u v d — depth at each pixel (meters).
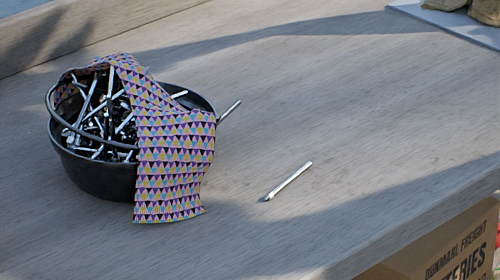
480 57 1.779
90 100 1.449
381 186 1.478
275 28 1.840
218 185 1.470
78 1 1.728
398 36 1.829
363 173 1.501
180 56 1.755
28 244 1.356
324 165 1.515
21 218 1.399
